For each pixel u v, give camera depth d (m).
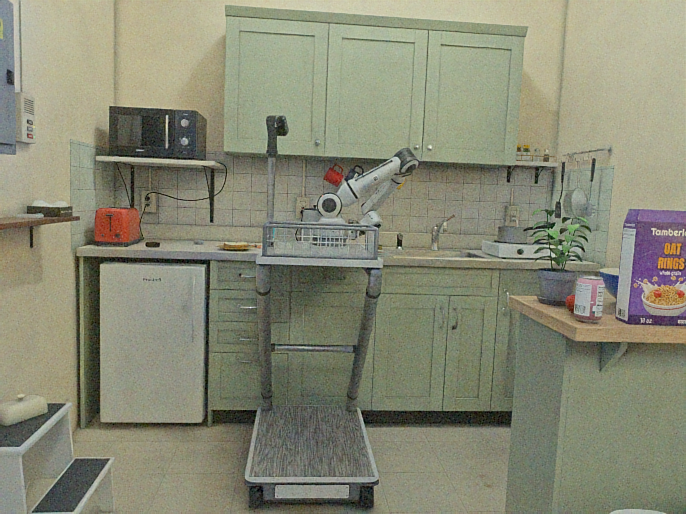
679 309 1.377
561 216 3.287
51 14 2.294
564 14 3.307
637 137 2.584
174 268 2.647
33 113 2.105
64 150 2.467
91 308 2.762
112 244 2.696
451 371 2.852
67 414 1.975
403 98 2.967
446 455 2.586
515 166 3.283
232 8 2.816
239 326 2.730
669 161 2.358
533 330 1.633
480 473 2.428
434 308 2.817
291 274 2.725
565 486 1.484
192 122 2.813
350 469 2.127
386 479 2.342
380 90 2.952
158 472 2.323
